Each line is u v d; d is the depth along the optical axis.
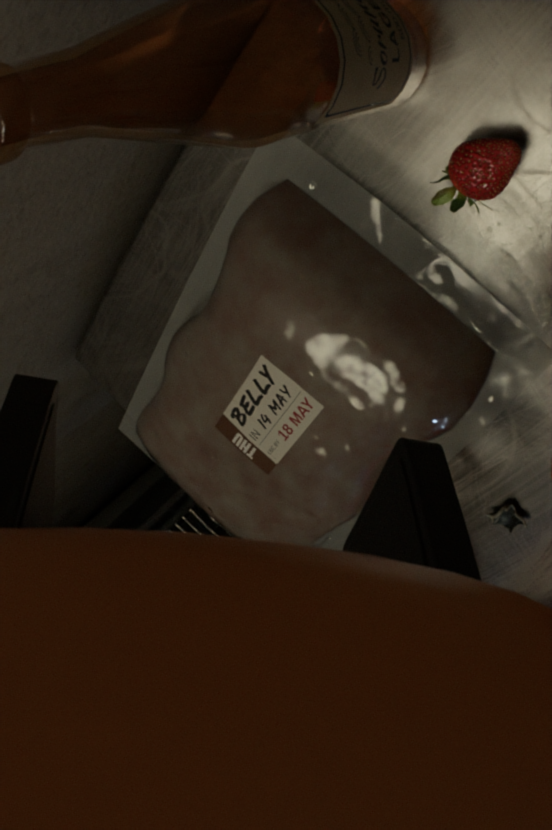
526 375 0.379
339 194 0.385
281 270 0.353
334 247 0.353
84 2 0.237
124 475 1.565
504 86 0.303
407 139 0.346
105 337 0.557
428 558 0.055
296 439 0.392
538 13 0.272
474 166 0.305
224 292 0.377
